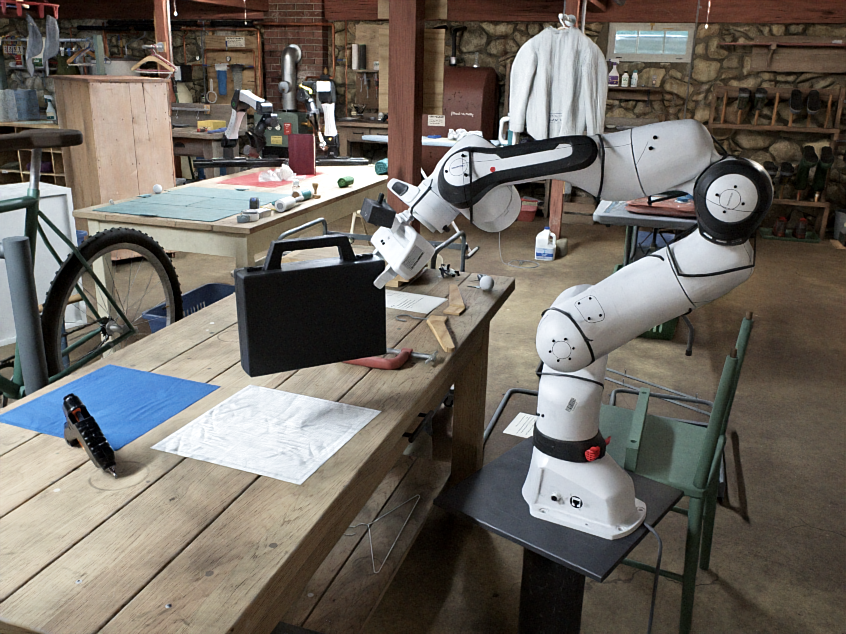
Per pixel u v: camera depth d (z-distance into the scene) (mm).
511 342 4156
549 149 1184
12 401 3310
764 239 6851
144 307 4591
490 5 7505
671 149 1144
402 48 2346
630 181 1178
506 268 5667
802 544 2440
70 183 5769
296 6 8065
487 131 7398
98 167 5205
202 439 1295
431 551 2360
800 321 4621
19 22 9321
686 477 1938
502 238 6644
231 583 943
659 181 1170
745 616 2112
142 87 5258
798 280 5530
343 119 7675
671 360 3954
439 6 2362
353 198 3976
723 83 7129
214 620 880
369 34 7928
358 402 1452
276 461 1229
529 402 3421
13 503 1099
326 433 1326
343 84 8271
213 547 1011
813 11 6676
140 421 1354
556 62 5315
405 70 2363
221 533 1042
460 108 7165
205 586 936
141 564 974
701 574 2283
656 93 7244
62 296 2230
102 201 5279
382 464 1511
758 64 6894
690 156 1140
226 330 1819
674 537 2460
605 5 7067
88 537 1026
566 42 5244
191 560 984
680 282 1173
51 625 866
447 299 2099
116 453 1245
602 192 1207
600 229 7109
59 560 978
